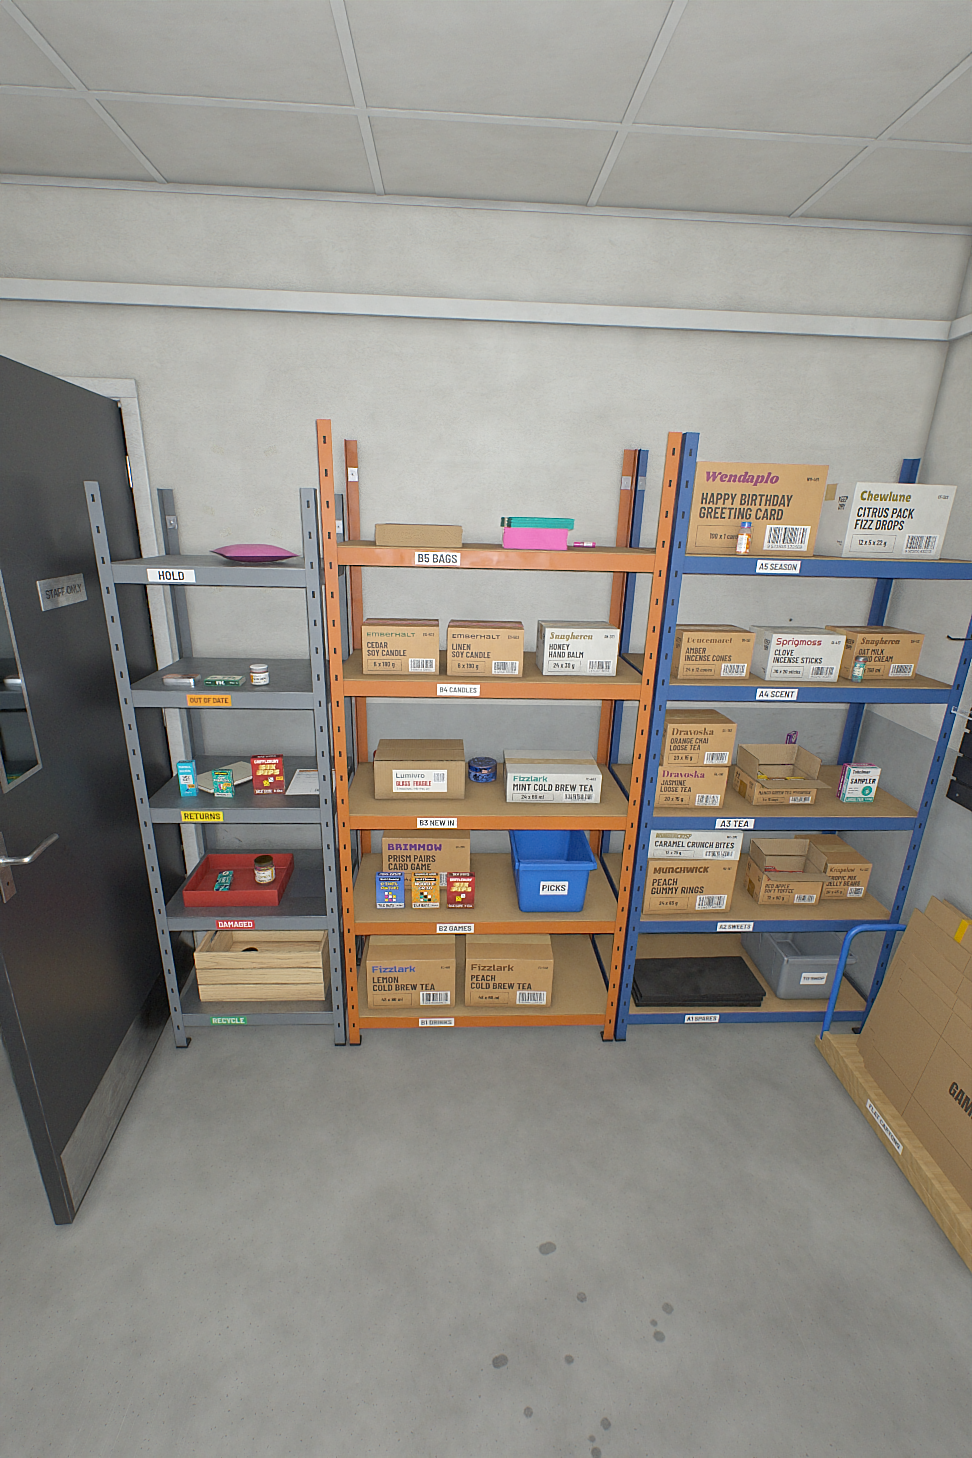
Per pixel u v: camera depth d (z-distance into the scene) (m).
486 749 2.364
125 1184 1.727
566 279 1.895
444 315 1.887
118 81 1.356
